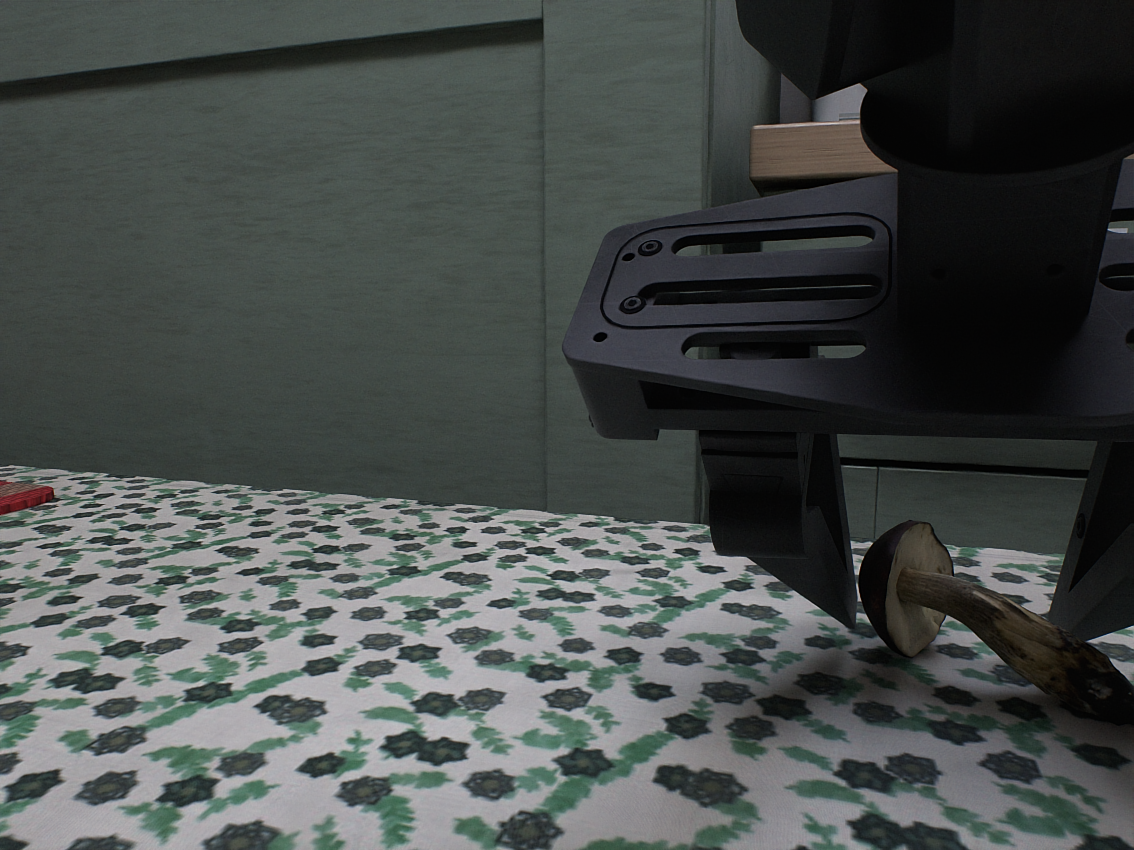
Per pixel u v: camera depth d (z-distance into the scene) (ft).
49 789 0.506
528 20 1.401
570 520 1.129
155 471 1.820
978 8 0.309
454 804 0.494
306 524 1.111
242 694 0.631
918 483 1.502
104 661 0.688
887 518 1.527
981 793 0.501
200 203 1.679
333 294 1.617
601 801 0.496
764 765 0.534
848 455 1.531
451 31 1.456
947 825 0.471
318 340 1.642
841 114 2.552
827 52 0.340
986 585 0.867
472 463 1.580
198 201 1.680
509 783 0.515
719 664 0.683
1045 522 1.447
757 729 0.579
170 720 0.591
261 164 1.622
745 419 0.515
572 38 1.379
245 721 0.591
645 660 0.691
